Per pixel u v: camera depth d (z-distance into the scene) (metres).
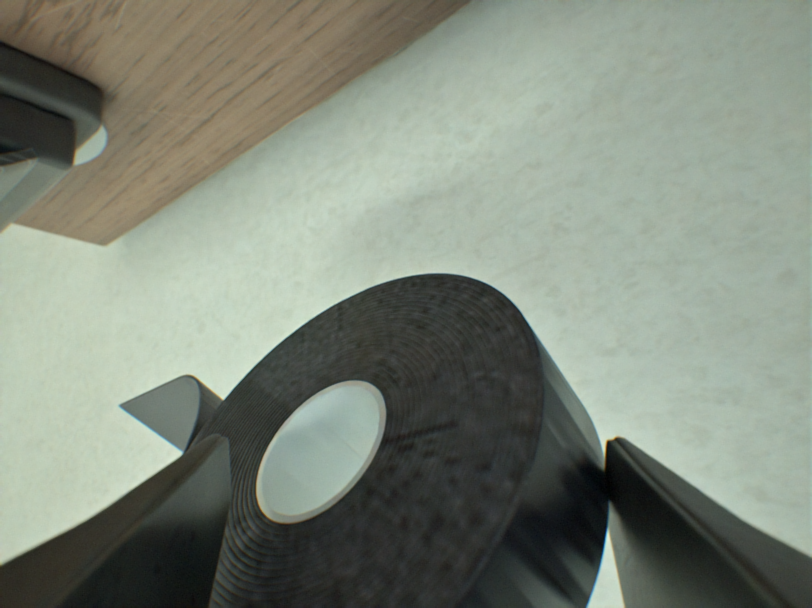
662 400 0.155
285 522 0.093
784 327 0.140
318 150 0.272
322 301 0.250
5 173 0.209
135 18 0.206
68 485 0.377
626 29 0.182
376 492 0.086
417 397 0.096
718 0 0.165
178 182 0.312
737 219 0.151
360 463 0.123
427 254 0.217
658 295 0.161
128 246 0.386
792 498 0.133
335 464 0.119
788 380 0.138
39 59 0.220
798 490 0.133
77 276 0.433
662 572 0.073
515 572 0.072
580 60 0.190
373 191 0.243
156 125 0.264
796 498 0.133
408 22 0.217
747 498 0.139
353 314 0.126
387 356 0.108
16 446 0.448
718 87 0.161
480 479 0.077
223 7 0.204
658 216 0.165
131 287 0.371
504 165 0.202
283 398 0.119
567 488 0.080
